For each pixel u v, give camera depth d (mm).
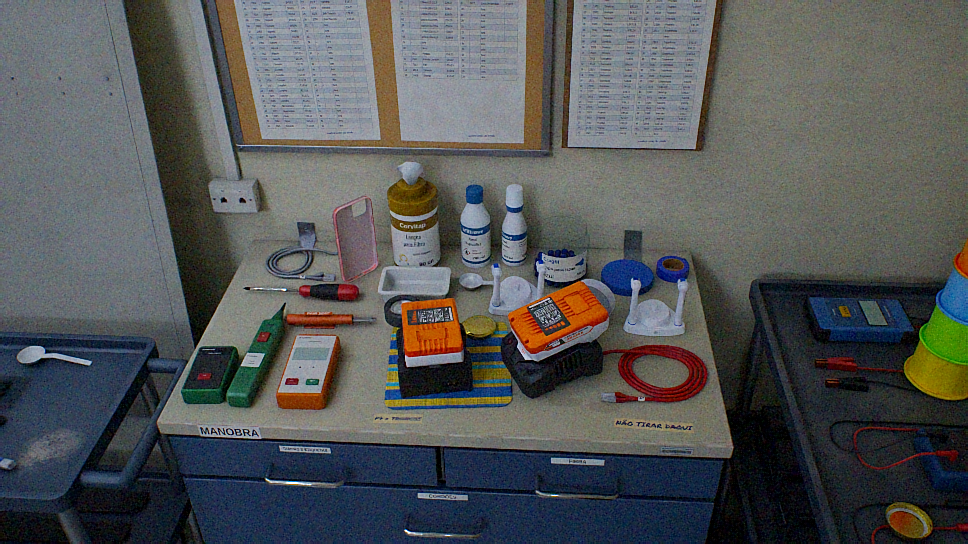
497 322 1358
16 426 1232
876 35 1269
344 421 1188
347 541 1329
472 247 1460
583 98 1342
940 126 1347
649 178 1441
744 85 1331
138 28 1350
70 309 1503
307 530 1320
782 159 1402
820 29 1271
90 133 1334
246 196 1485
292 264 1505
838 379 1264
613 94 1334
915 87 1312
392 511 1277
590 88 1331
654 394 1213
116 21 1244
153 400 1392
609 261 1495
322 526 1311
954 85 1306
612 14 1260
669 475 1185
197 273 1636
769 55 1300
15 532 1453
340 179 1487
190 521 1572
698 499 1220
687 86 1317
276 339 1306
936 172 1395
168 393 1259
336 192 1504
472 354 1295
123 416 1250
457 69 1339
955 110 1329
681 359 1273
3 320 1526
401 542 1320
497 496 1238
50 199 1397
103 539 1439
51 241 1437
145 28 1349
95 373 1323
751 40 1288
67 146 1348
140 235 1418
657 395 1212
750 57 1304
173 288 1464
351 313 1387
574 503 1235
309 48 1336
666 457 1169
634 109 1346
